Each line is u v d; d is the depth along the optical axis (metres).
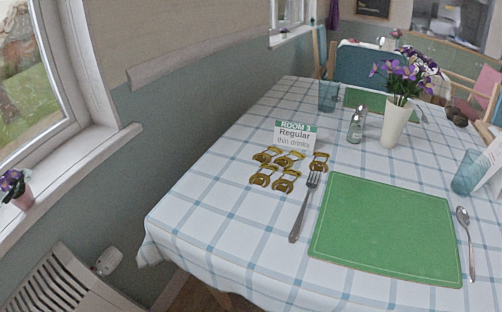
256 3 1.000
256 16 1.040
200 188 0.452
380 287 0.264
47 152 0.440
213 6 0.711
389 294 0.253
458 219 0.321
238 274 0.328
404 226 0.337
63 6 0.336
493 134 0.590
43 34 0.348
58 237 0.378
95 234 0.483
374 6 2.753
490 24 1.880
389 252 0.302
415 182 0.428
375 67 0.443
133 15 0.441
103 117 0.512
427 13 4.358
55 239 0.370
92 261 0.477
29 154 0.392
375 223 0.351
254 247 0.341
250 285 0.339
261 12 1.080
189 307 0.857
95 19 0.355
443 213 0.343
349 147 0.543
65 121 0.481
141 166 0.610
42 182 0.358
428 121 0.652
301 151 0.538
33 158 0.402
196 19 0.655
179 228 0.373
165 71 0.593
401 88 0.438
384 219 0.355
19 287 0.263
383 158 0.502
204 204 0.417
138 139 0.578
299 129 0.534
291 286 0.292
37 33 0.343
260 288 0.328
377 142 0.557
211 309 0.854
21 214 0.283
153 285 0.749
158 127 0.641
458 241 0.293
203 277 0.409
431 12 4.277
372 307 0.248
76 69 0.448
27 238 0.302
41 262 0.324
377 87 0.986
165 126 0.669
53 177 0.371
